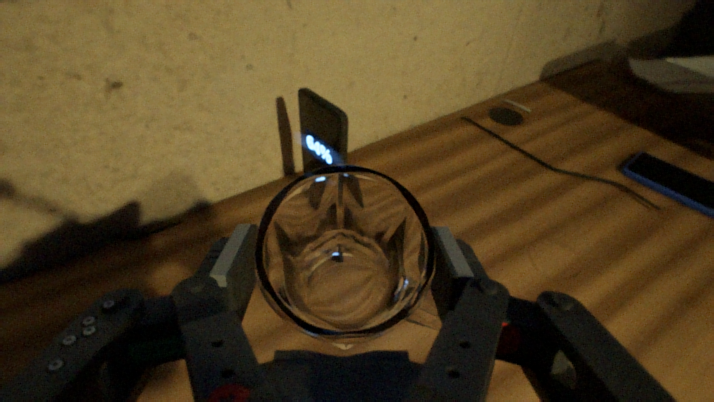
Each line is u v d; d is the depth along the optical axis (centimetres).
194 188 47.4
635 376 8.3
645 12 91.3
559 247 46.3
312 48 45.7
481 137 63.1
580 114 69.8
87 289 39.8
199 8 36.3
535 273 43.3
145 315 10.5
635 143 63.5
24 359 34.3
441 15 54.5
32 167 35.9
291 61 45.1
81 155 37.8
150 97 38.4
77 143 36.9
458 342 8.4
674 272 44.2
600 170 57.8
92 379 8.5
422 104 63.4
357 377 8.3
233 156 48.0
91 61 33.8
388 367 8.5
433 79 61.4
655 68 64.9
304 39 44.4
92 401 8.5
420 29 53.7
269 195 51.1
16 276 41.0
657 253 46.2
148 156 41.7
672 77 62.8
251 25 40.0
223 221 47.4
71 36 32.0
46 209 38.8
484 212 50.2
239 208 49.2
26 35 30.4
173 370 34.1
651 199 53.3
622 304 40.8
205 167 46.6
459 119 67.0
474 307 10.3
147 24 34.6
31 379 7.9
